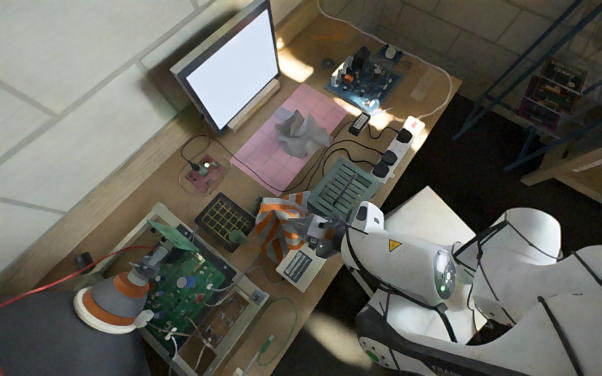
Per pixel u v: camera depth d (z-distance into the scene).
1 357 0.368
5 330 0.391
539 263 0.446
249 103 0.915
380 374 1.304
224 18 0.754
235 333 0.659
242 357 0.662
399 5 1.715
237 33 0.687
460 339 0.736
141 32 0.589
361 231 0.431
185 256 0.712
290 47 1.064
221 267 0.708
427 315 0.386
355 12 1.478
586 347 0.227
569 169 1.410
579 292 0.369
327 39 1.081
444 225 0.858
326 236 0.479
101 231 0.782
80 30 0.496
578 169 1.444
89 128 0.617
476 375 0.268
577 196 1.655
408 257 0.358
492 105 1.416
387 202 1.641
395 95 0.972
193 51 0.633
